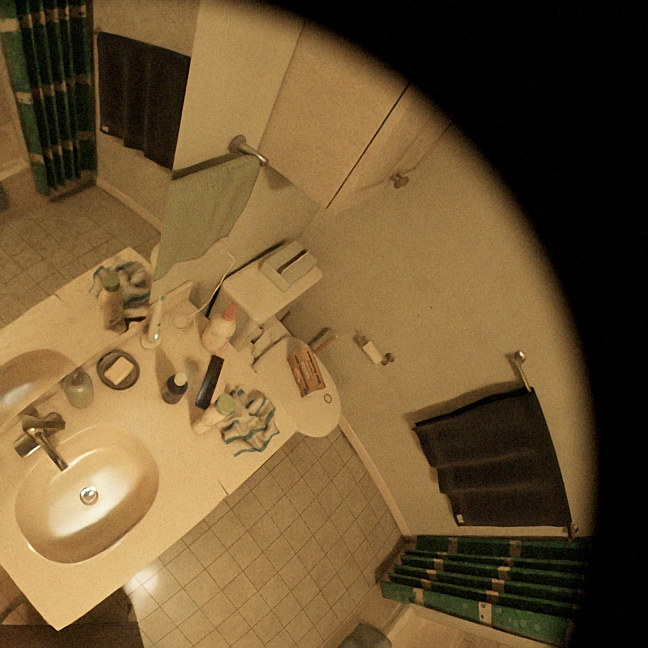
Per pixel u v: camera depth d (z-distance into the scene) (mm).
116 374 922
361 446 1693
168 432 941
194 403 948
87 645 1142
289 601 1690
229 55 209
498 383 660
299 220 948
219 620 1690
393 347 1095
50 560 917
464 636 1231
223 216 505
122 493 1061
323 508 1738
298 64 221
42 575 909
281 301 1014
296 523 1733
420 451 1262
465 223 452
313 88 246
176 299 926
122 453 1061
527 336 454
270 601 1693
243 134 396
